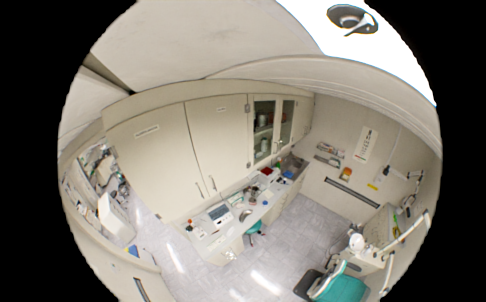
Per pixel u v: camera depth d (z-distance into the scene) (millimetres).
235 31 74
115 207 1105
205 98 446
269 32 75
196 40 80
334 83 319
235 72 342
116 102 186
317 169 1932
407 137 479
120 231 897
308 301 547
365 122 1020
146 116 297
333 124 1426
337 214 1820
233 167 759
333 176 1719
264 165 1685
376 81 98
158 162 397
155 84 245
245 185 1490
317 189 2071
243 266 1223
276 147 1082
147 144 337
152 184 399
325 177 1853
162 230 1556
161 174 423
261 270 1160
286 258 1293
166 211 490
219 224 1006
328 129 1520
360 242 646
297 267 1129
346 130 1299
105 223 621
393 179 797
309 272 985
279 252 1398
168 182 461
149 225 1558
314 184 2090
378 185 1052
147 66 97
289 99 932
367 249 561
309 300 557
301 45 96
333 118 1388
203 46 102
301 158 2039
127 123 246
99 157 2089
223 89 504
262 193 1424
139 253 759
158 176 414
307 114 1402
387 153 846
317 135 1703
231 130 628
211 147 578
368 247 550
